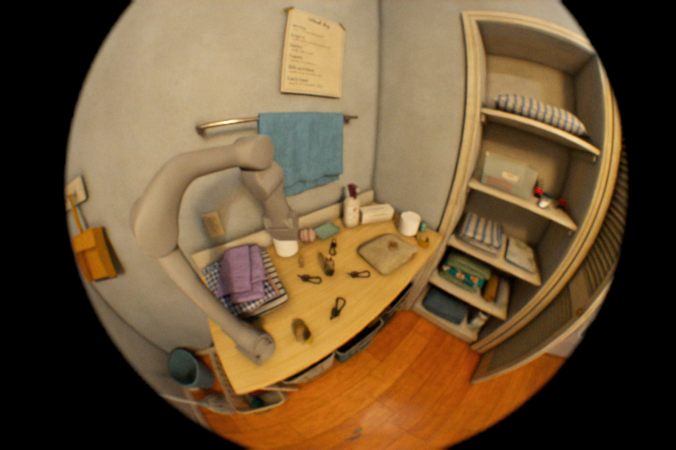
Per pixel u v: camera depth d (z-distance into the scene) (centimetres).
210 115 42.0
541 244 53.1
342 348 74.8
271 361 25.0
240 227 61.7
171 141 34.3
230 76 41.5
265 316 38.6
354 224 87.3
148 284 29.0
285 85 54.8
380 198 112.8
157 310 29.8
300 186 67.5
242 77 44.6
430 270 90.1
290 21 43.6
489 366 34.6
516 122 47.0
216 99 41.4
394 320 106.1
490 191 59.2
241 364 21.0
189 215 44.8
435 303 99.7
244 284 38.8
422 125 77.9
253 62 44.7
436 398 33.6
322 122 61.9
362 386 54.5
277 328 35.6
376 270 60.8
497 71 60.0
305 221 80.9
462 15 38.0
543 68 32.7
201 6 19.0
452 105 63.0
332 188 91.7
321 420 26.5
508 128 67.4
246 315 34.5
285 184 59.3
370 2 62.1
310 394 46.5
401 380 55.7
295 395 43.7
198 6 18.2
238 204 58.9
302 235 72.6
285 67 51.8
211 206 50.9
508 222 77.2
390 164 100.0
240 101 47.7
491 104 71.6
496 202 83.3
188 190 43.1
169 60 22.7
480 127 63.5
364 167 104.5
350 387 54.0
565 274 21.6
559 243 33.0
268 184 31.2
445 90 63.0
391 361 72.0
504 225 79.7
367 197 110.1
